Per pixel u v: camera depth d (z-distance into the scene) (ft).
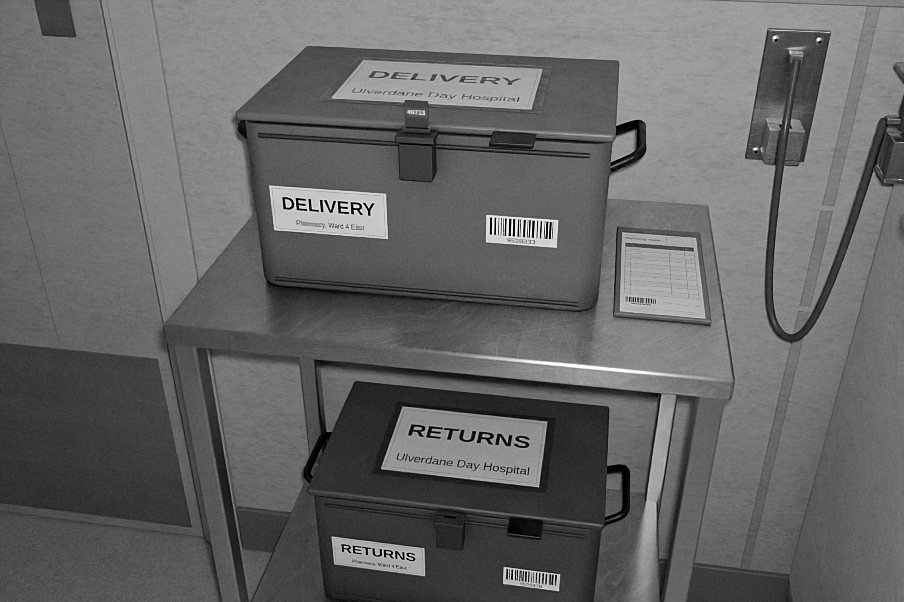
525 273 3.044
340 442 3.971
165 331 3.048
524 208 2.924
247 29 3.813
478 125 2.811
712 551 4.849
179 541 5.488
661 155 3.790
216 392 4.840
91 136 4.207
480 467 3.829
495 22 3.627
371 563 3.883
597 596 4.064
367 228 3.056
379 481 3.761
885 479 3.239
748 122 3.660
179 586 5.196
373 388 4.301
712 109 3.658
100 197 4.368
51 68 4.064
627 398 4.440
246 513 5.263
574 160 2.813
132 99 4.038
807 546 4.210
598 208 2.901
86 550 5.428
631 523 4.442
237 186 4.204
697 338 2.965
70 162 4.297
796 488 4.545
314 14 3.733
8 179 4.405
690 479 3.014
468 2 3.605
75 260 4.585
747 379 4.271
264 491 5.184
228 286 3.253
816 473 4.478
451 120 2.845
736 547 4.807
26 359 4.978
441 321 3.054
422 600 3.950
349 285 3.177
